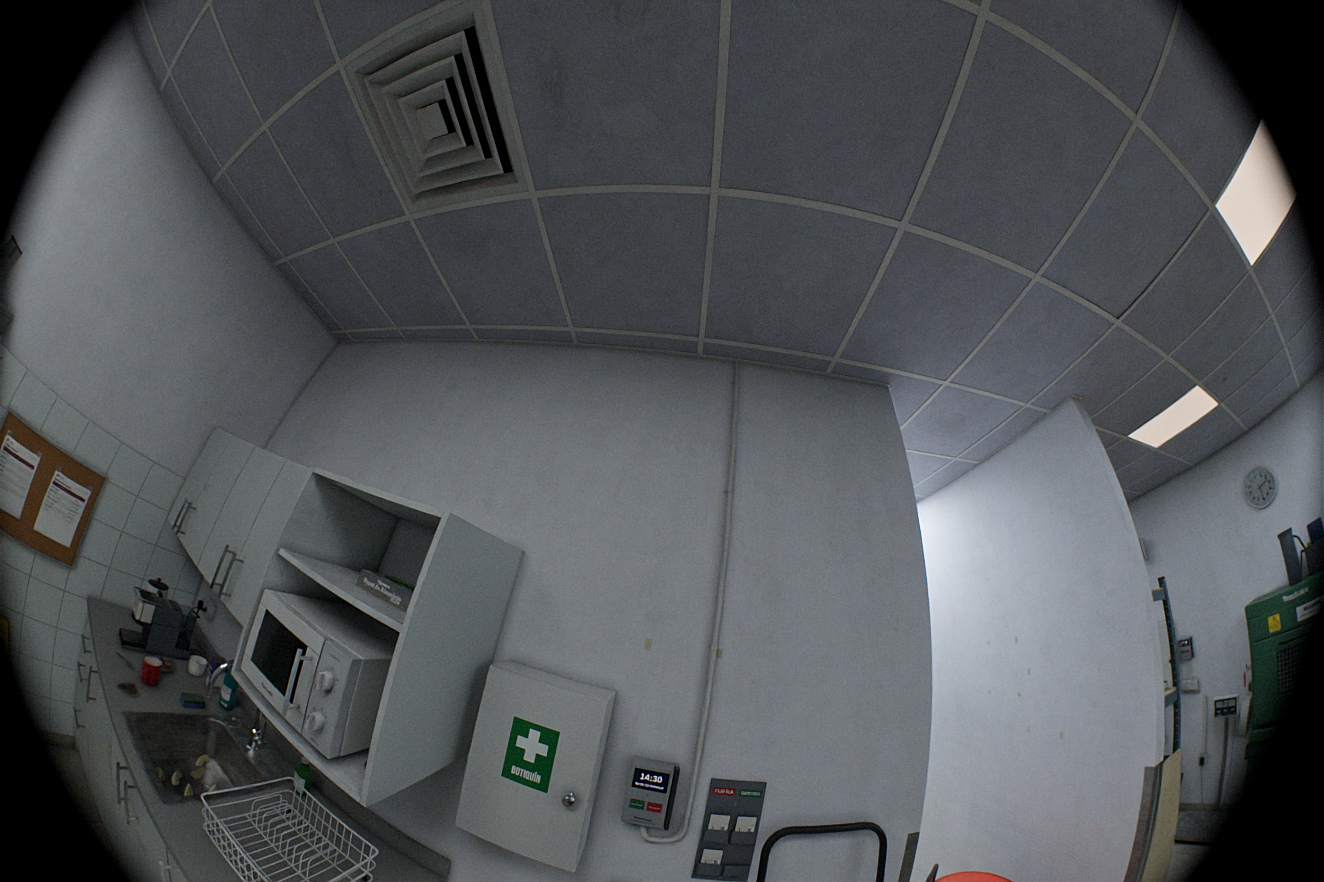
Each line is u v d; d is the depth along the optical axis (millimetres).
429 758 488
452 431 1236
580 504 1058
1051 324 737
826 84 476
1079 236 466
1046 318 730
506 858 485
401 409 1320
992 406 1179
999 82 300
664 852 517
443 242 1026
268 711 343
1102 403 873
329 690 407
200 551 591
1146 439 870
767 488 1063
